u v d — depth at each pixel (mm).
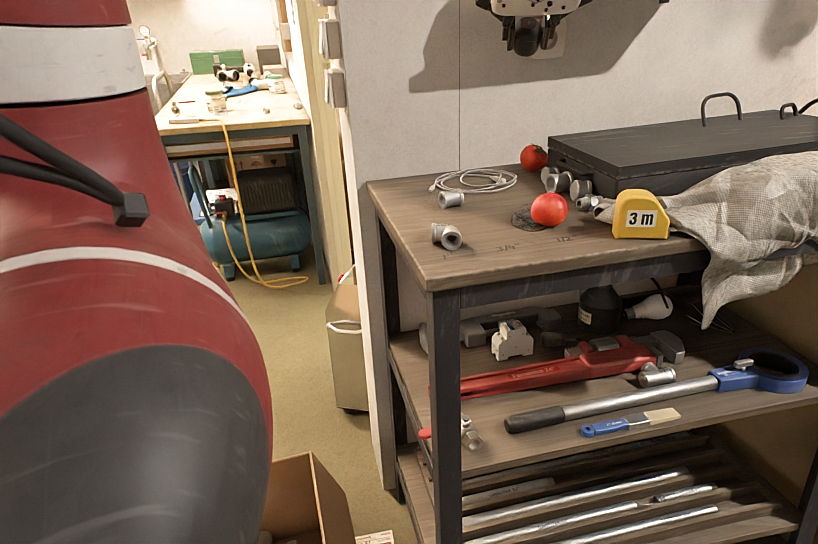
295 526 1431
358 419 1827
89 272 199
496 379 1112
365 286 1284
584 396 1096
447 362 828
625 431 1008
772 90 1323
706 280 876
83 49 265
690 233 823
